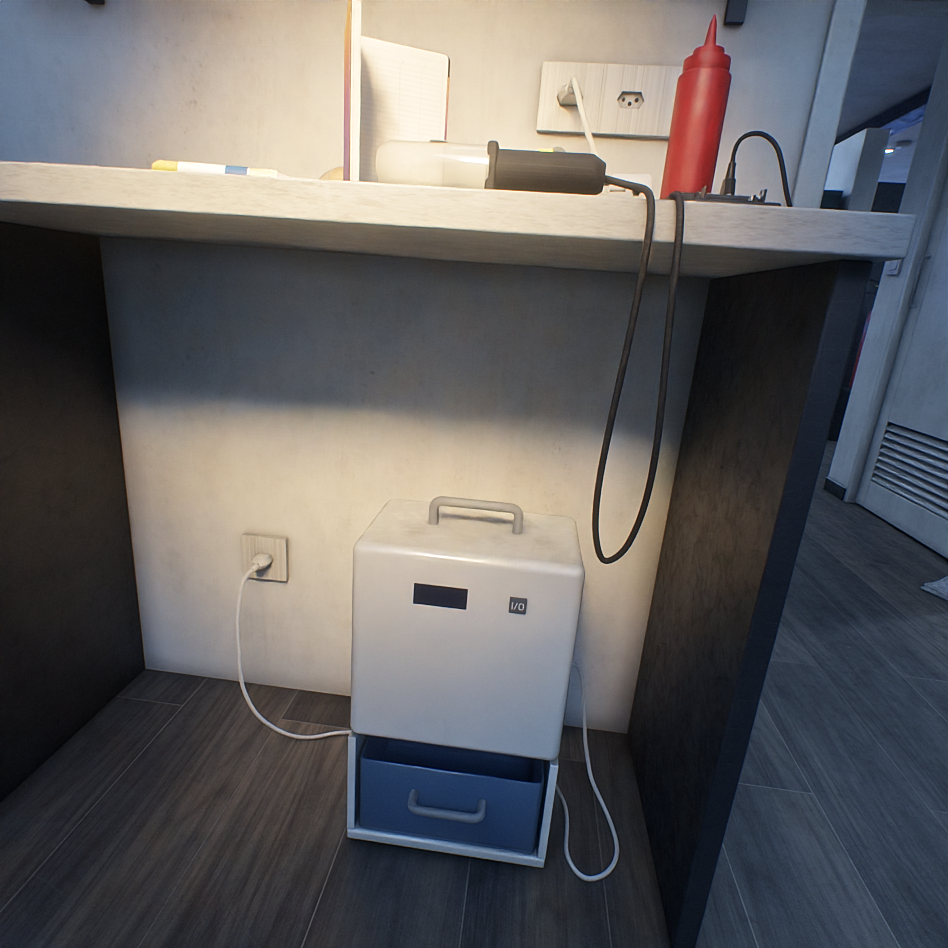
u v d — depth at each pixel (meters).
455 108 0.897
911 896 0.888
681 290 0.936
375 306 0.997
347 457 1.081
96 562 1.088
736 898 0.865
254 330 1.032
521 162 0.531
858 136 3.895
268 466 1.104
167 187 0.546
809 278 0.584
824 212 0.492
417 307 0.989
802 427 0.573
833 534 2.417
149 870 0.843
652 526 1.054
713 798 0.709
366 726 0.835
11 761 0.942
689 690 0.823
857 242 0.496
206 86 0.927
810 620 1.697
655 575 1.081
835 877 0.910
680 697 0.860
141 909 0.790
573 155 0.530
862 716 1.293
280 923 0.785
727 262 0.640
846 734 1.232
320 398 1.054
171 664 1.263
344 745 1.101
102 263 1.028
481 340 0.993
